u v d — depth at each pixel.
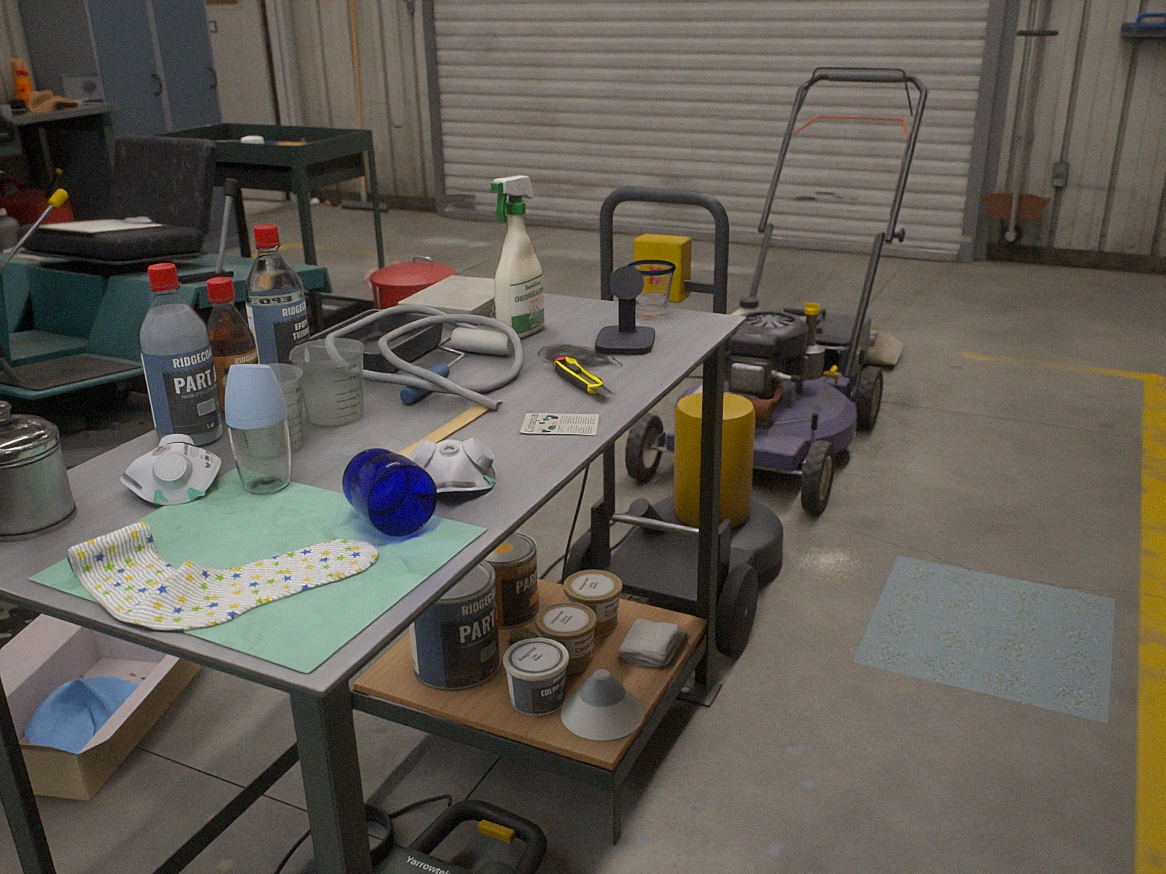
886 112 5.303
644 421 3.062
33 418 1.213
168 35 5.318
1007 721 2.114
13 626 2.493
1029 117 4.939
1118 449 3.282
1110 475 3.117
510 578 2.095
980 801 1.913
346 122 6.806
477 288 1.997
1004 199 5.140
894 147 5.345
